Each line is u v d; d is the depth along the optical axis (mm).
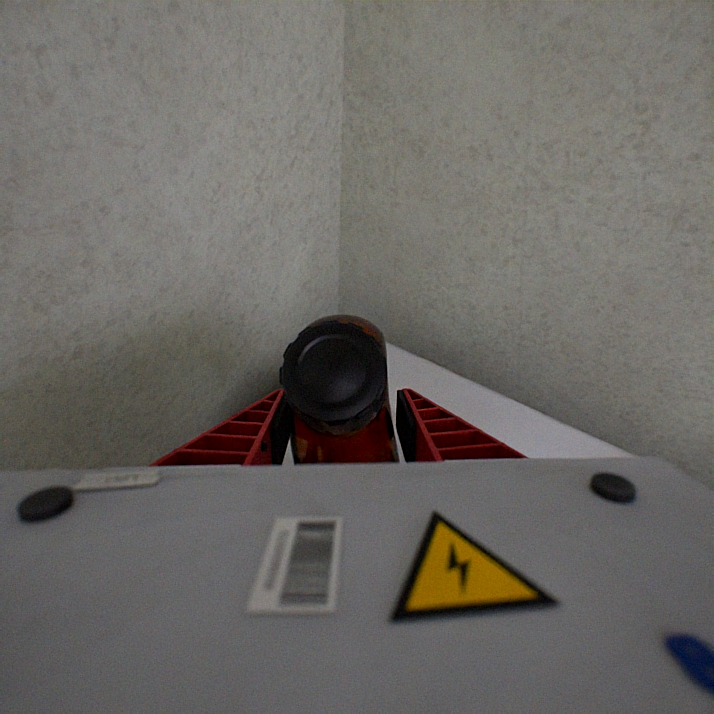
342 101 371
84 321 233
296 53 295
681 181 289
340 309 563
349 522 53
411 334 525
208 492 59
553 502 58
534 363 458
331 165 400
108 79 193
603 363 414
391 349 448
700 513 57
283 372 113
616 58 264
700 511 57
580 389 450
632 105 275
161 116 224
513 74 296
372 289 507
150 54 205
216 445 107
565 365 439
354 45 335
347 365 112
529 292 403
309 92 326
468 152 346
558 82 286
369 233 453
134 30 194
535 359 453
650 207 308
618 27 254
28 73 166
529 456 373
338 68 346
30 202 185
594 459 71
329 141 379
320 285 488
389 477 64
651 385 404
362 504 57
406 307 499
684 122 268
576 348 419
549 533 52
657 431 436
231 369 391
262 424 114
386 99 351
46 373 226
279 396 139
